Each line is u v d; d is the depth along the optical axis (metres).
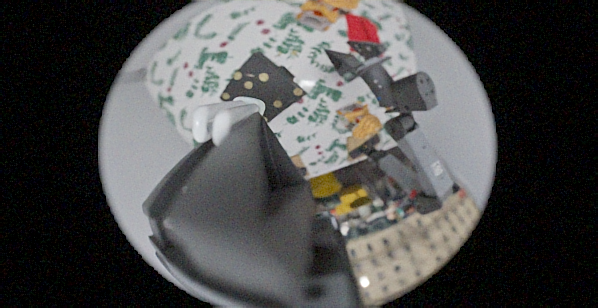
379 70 0.129
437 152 0.293
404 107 0.130
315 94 0.310
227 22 0.102
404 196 2.648
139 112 0.120
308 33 0.170
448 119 0.188
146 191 0.113
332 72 0.263
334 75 0.270
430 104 0.081
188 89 0.213
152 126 0.178
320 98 0.320
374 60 0.118
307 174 0.551
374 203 3.095
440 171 0.104
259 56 0.141
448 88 0.128
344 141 0.457
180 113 0.255
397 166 0.266
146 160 0.143
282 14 0.116
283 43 0.189
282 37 0.174
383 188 3.380
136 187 0.087
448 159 0.226
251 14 0.100
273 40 0.178
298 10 0.107
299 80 0.274
